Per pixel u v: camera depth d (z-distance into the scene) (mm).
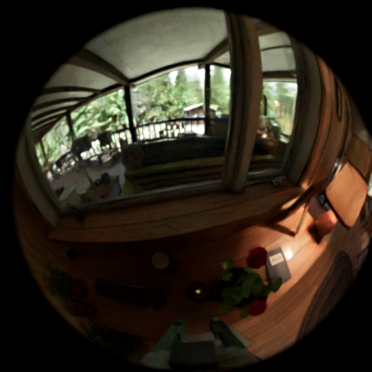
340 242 559
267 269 352
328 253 580
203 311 255
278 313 356
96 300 195
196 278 368
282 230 504
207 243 493
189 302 287
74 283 163
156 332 160
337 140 396
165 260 337
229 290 194
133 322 176
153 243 506
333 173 991
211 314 242
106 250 479
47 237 211
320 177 677
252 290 173
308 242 400
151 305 193
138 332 138
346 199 166
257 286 174
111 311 183
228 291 193
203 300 293
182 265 413
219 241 499
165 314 238
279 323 253
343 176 195
